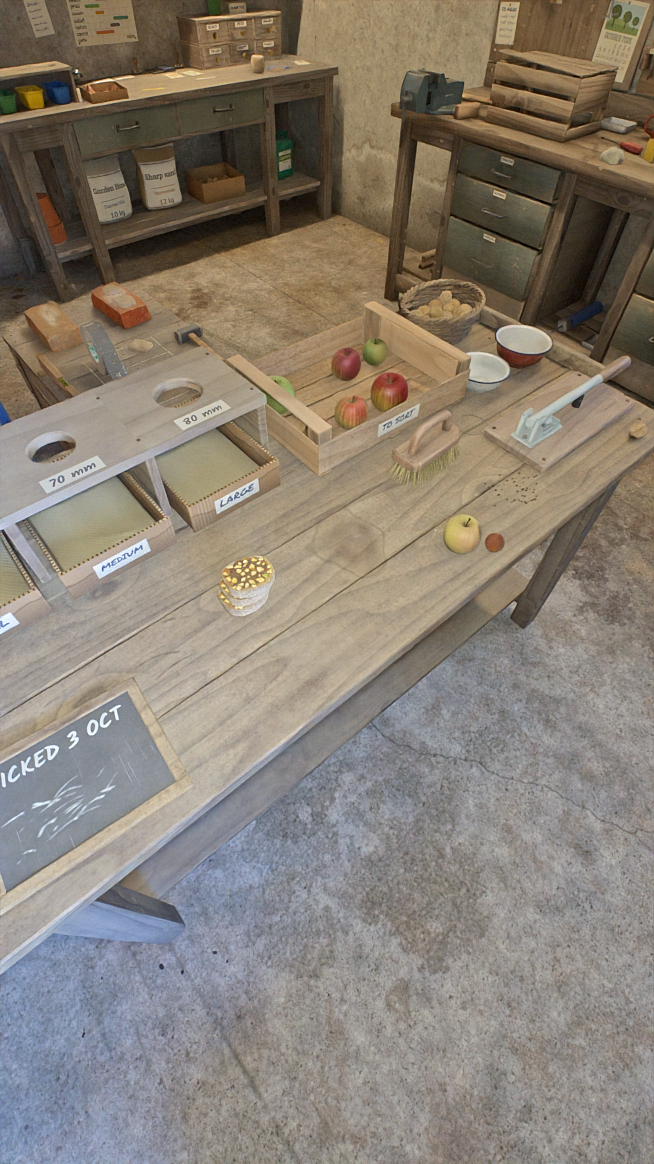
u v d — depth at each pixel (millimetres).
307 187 3519
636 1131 1022
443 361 1107
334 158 3553
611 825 1369
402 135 2225
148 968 1174
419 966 1185
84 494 915
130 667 739
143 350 1848
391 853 1323
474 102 2185
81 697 711
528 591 1603
